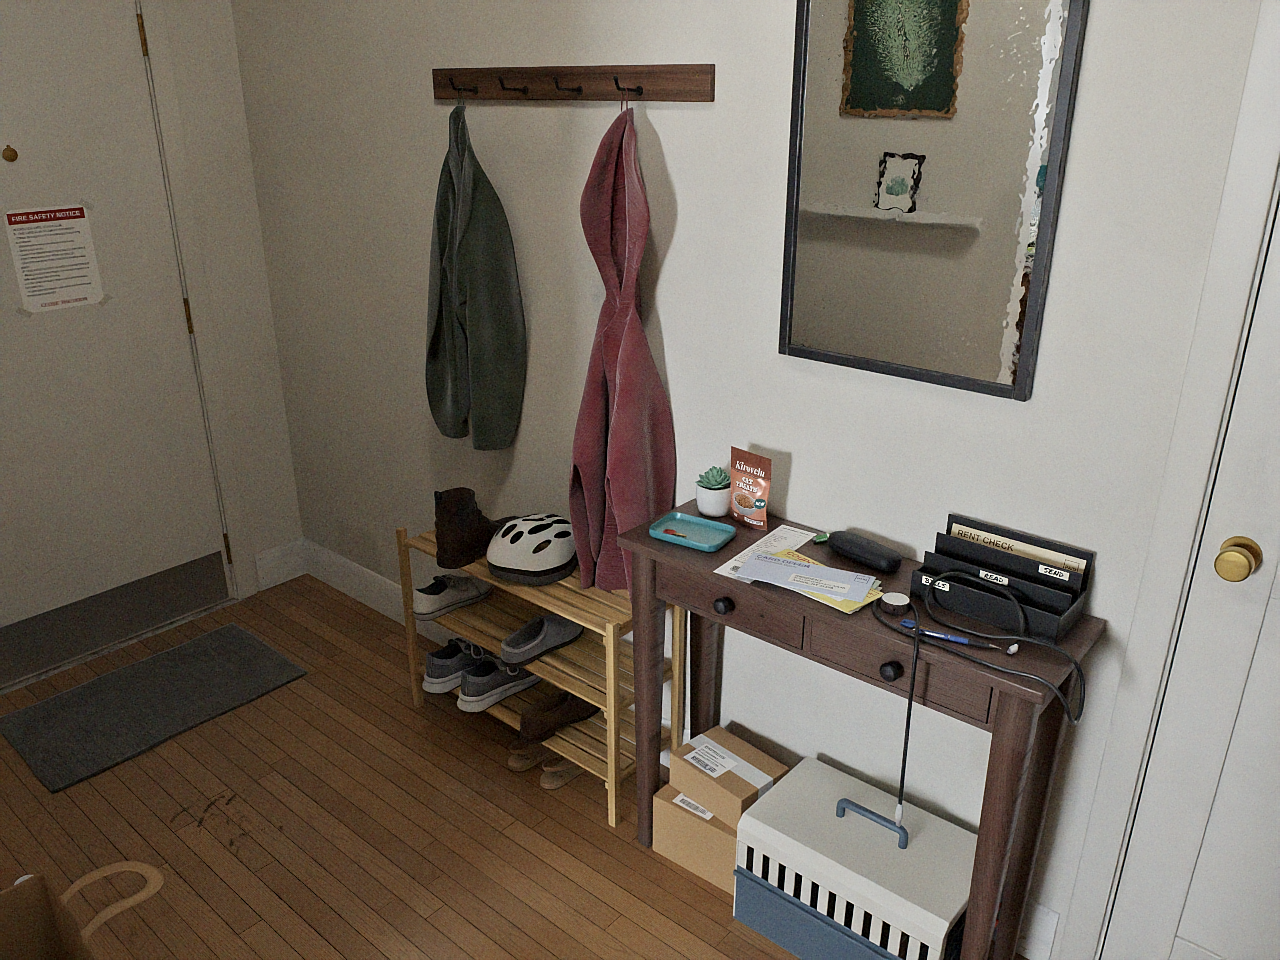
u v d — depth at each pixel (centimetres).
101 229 281.4
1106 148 150.8
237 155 306.1
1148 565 163.2
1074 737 182.2
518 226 239.9
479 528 252.1
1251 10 133.9
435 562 306.0
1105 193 152.7
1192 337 149.3
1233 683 160.8
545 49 218.4
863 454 194.7
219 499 330.0
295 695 290.1
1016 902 192.2
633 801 247.2
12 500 280.9
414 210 264.1
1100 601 171.7
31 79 258.9
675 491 230.8
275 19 280.7
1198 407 151.5
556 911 214.1
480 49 231.3
